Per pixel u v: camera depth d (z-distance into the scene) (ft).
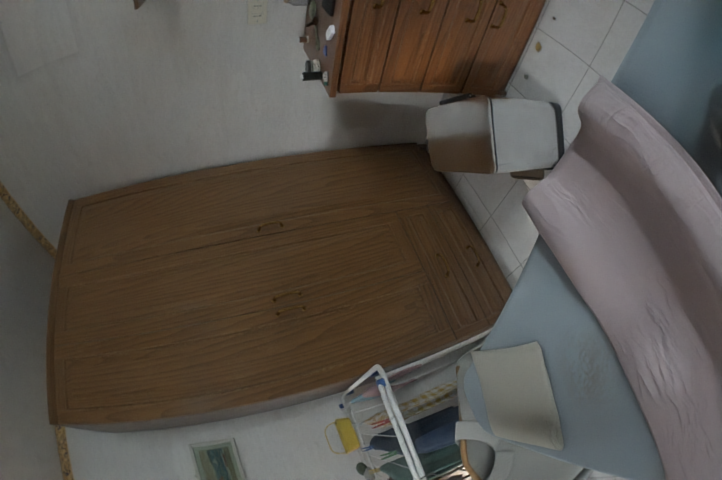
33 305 4.005
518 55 3.633
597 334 0.741
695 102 0.363
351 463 4.441
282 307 3.988
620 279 0.634
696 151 0.394
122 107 3.579
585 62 2.749
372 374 2.965
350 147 6.062
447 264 4.608
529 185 4.177
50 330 2.961
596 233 0.694
